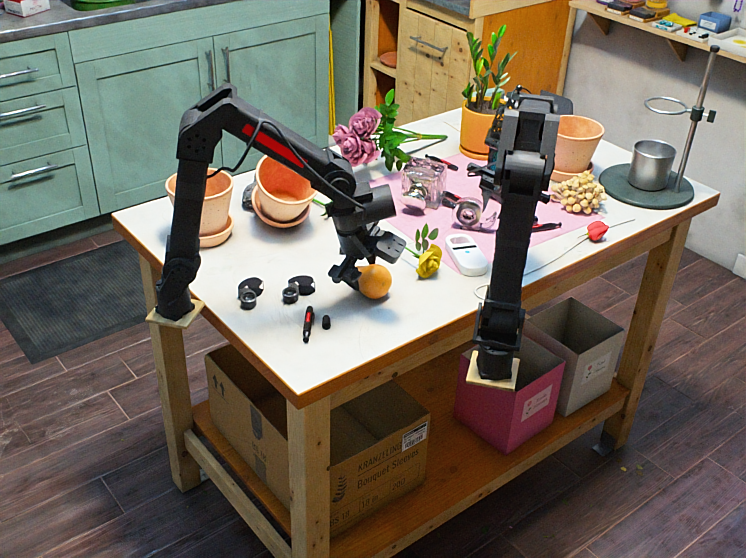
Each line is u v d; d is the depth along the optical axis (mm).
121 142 3298
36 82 2973
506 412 2112
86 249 3385
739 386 2812
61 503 2325
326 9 3589
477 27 3227
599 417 2381
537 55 3527
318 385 1447
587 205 1931
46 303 3073
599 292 3241
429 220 1913
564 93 3767
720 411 2708
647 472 2482
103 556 2186
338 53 3911
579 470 2481
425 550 2231
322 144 3937
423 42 3387
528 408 2139
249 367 2234
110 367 2798
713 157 3286
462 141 2181
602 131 2028
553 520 2326
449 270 1748
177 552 2203
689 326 3078
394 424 2109
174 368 2115
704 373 2861
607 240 1865
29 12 2959
